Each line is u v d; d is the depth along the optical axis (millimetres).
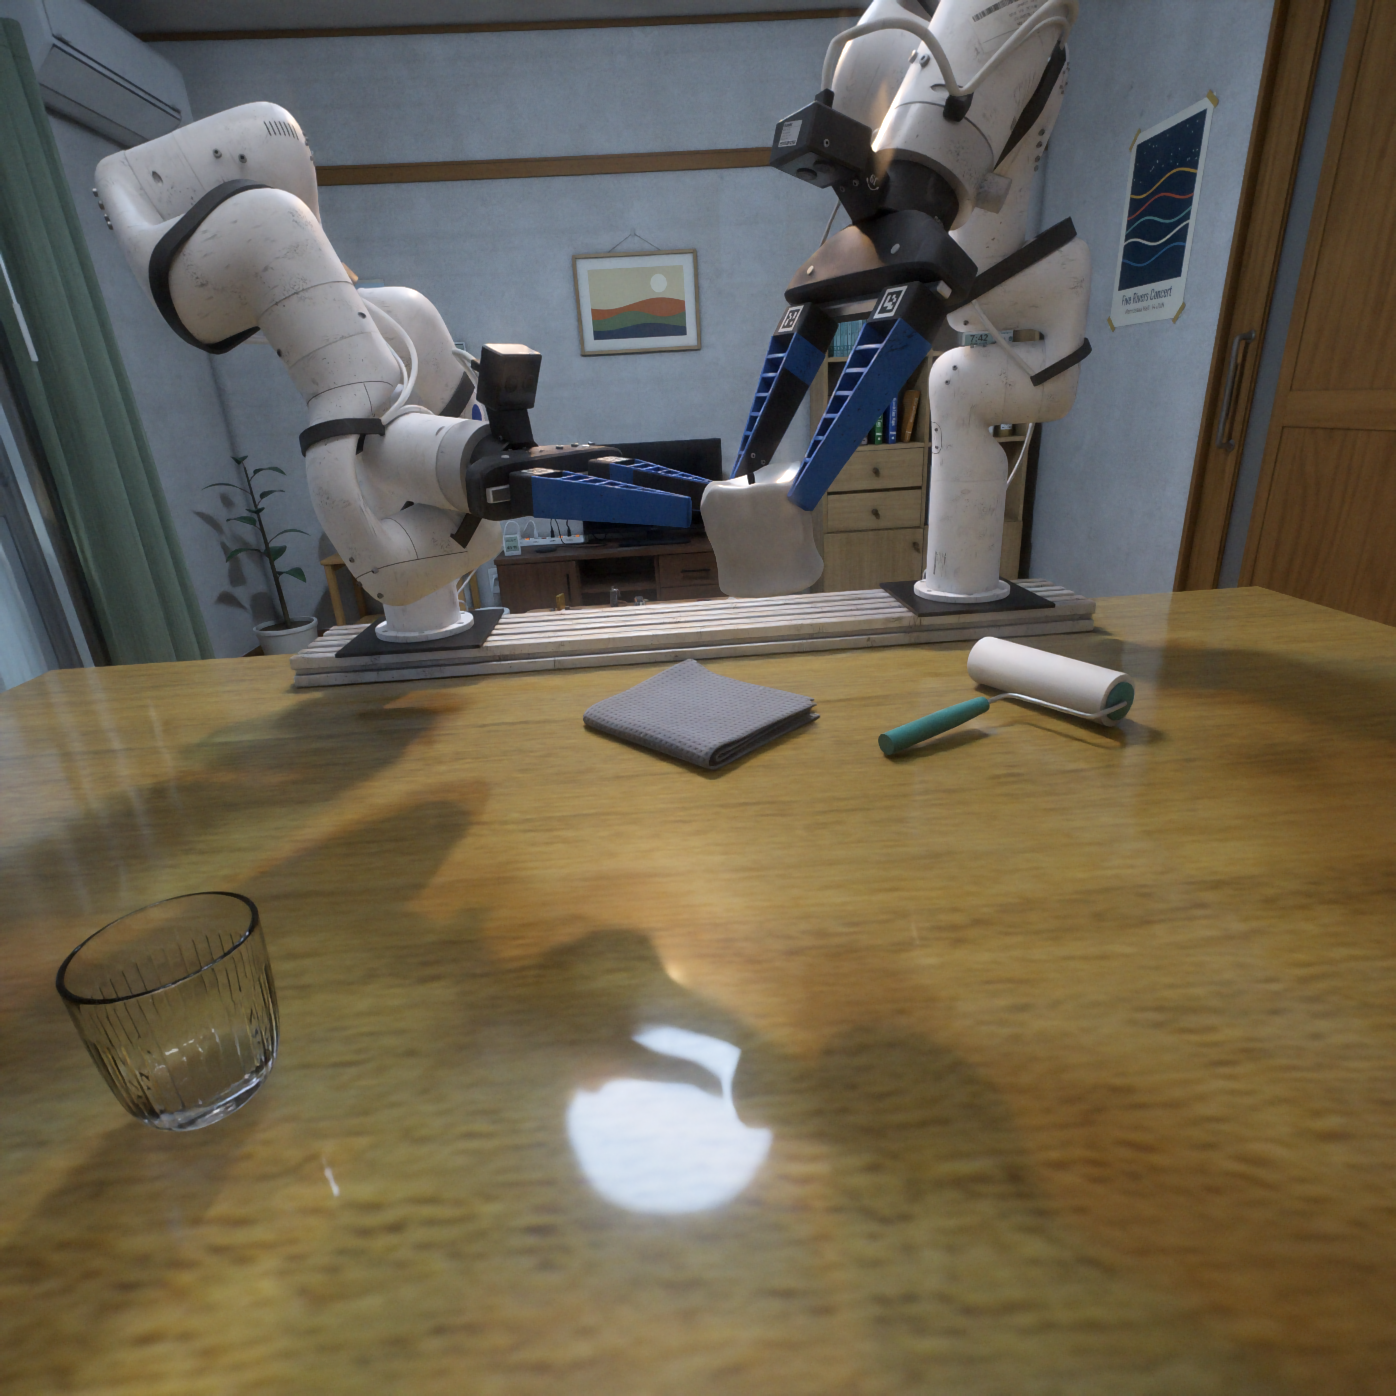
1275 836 573
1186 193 2495
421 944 509
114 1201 354
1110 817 608
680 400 3571
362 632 1065
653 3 2969
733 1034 423
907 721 801
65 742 873
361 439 690
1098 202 2970
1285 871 533
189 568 3144
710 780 702
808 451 480
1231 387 2328
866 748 747
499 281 3365
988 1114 369
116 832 673
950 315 954
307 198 716
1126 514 2918
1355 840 563
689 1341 288
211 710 944
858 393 461
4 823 700
